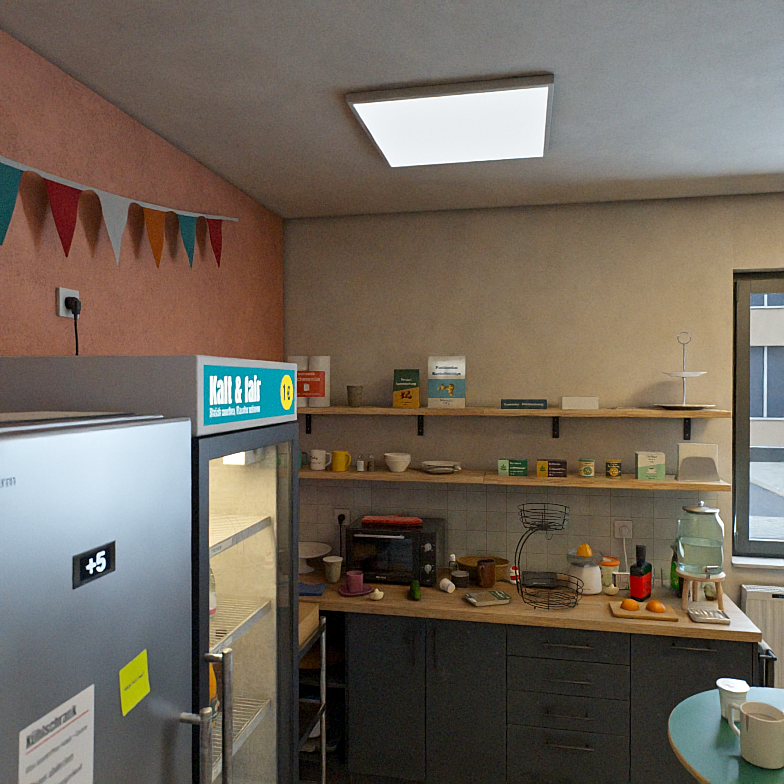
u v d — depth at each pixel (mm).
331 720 3223
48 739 892
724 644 2537
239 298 2985
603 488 3173
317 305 3474
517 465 3074
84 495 965
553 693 2677
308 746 2954
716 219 3070
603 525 3174
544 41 1685
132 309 2174
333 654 3164
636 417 3149
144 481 1117
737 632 2490
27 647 855
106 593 1016
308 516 3482
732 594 3067
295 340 3501
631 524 3137
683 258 3101
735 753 1331
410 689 2792
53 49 1726
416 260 3364
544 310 3234
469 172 2732
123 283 2125
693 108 2095
